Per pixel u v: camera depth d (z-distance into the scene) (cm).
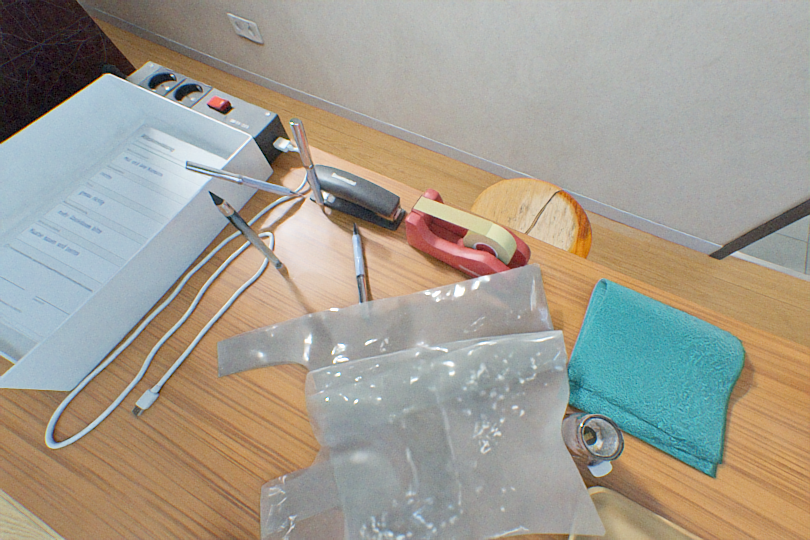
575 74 106.1
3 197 42.9
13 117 47.0
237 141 44.1
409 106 150.1
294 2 134.1
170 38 195.5
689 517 29.9
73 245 42.1
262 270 40.4
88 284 39.9
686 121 102.9
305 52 153.0
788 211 111.4
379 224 42.5
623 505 28.9
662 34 89.1
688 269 137.5
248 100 185.3
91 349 35.0
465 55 117.9
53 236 42.7
